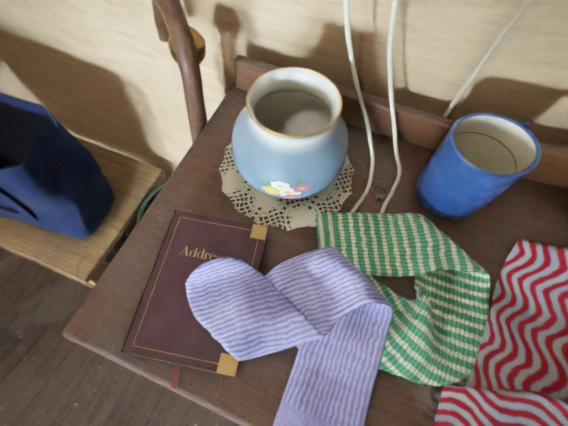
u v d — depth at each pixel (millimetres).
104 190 736
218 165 423
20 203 625
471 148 383
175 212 372
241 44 477
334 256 340
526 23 339
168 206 394
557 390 314
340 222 378
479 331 329
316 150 325
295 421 291
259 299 318
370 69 430
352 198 404
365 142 444
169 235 359
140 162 839
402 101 450
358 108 430
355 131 452
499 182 316
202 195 402
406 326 314
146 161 912
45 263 714
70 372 1017
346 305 320
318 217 384
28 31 656
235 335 300
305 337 309
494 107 409
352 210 390
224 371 299
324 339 318
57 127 553
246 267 337
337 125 340
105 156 845
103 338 325
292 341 310
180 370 313
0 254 1185
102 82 690
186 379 310
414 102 444
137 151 884
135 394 992
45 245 732
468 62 378
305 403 297
